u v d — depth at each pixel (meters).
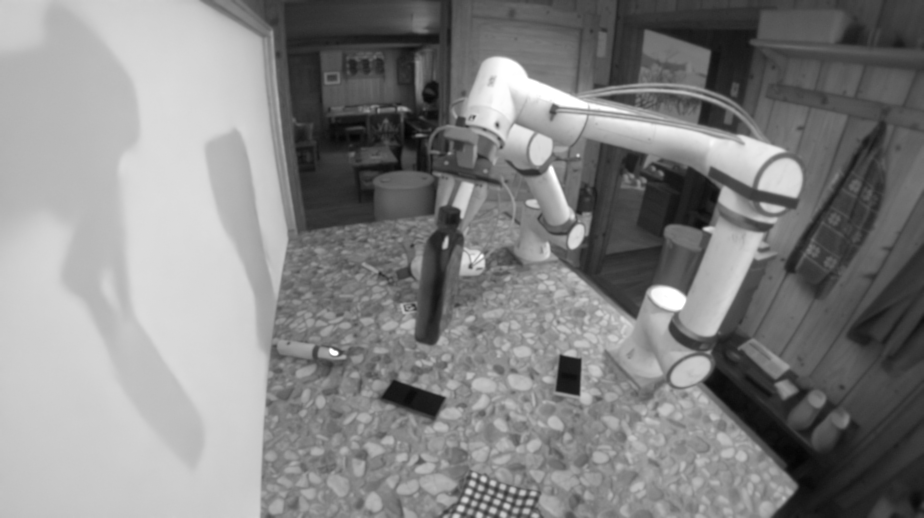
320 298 1.144
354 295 1.168
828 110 0.960
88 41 0.232
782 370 1.233
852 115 0.877
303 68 7.749
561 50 1.837
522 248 1.386
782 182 0.436
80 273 0.230
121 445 0.239
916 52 0.549
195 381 0.431
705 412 0.732
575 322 1.067
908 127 0.708
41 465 0.149
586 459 0.656
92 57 0.241
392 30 4.602
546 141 0.929
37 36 0.170
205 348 0.492
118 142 0.299
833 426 0.892
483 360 0.924
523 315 1.098
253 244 0.907
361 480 0.611
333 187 4.772
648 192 3.624
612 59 2.155
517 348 0.966
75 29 0.212
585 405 0.785
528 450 0.683
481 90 0.494
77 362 0.209
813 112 1.031
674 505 0.540
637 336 0.843
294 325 1.015
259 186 1.047
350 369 0.876
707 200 3.178
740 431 0.668
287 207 1.496
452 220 0.478
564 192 2.306
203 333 0.495
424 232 1.615
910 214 0.755
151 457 0.279
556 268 1.359
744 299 1.327
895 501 0.677
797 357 1.221
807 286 1.169
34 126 0.178
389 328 1.028
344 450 0.668
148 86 0.360
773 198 0.451
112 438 0.229
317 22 3.479
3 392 0.136
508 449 0.686
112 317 0.270
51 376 0.178
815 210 1.042
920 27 0.609
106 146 0.277
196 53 0.520
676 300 0.785
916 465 0.698
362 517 0.543
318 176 5.285
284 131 1.776
